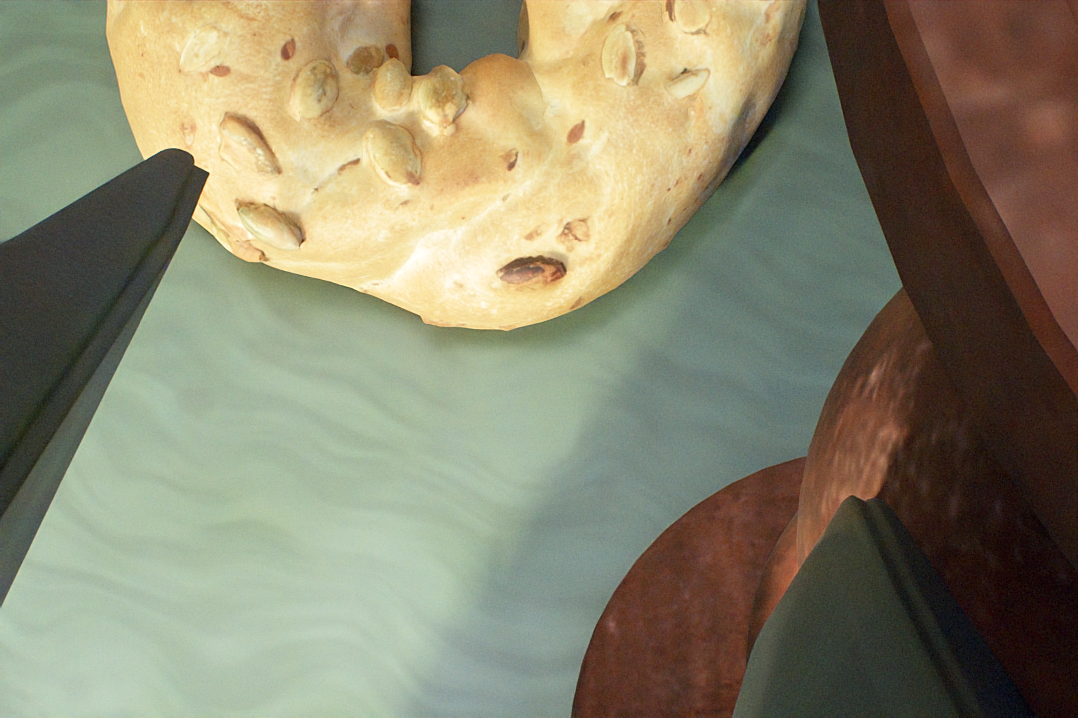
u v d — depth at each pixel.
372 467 0.291
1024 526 0.128
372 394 0.294
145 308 0.111
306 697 0.282
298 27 0.280
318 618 0.285
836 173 0.303
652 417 0.293
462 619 0.285
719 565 0.276
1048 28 0.059
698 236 0.300
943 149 0.058
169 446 0.291
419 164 0.278
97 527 0.288
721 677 0.267
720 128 0.282
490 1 0.310
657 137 0.278
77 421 0.099
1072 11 0.059
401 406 0.293
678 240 0.300
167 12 0.279
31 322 0.091
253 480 0.290
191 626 0.284
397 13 0.293
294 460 0.291
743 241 0.300
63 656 0.283
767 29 0.284
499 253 0.279
